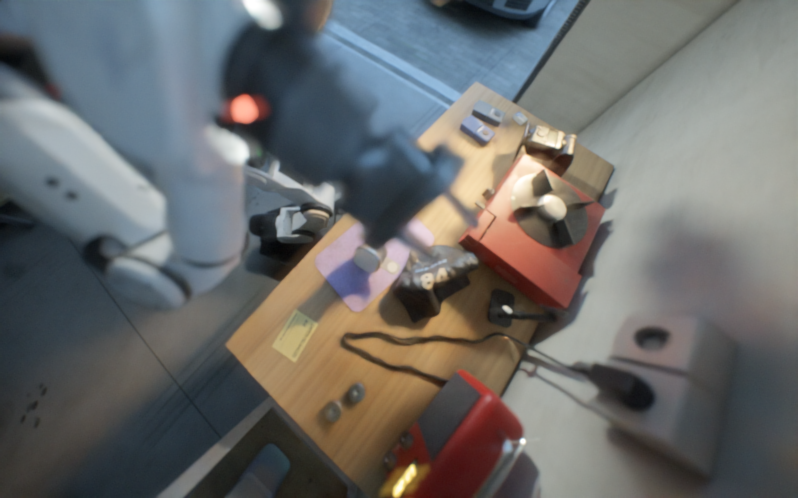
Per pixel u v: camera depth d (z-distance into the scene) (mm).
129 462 1008
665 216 376
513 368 443
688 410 186
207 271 219
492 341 459
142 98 91
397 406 416
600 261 445
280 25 94
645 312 304
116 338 1179
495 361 447
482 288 494
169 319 1223
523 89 1211
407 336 457
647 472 203
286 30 96
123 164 208
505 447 253
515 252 431
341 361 437
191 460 1024
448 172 139
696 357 201
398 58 1999
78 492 962
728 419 183
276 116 106
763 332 197
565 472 259
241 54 98
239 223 211
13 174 152
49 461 992
